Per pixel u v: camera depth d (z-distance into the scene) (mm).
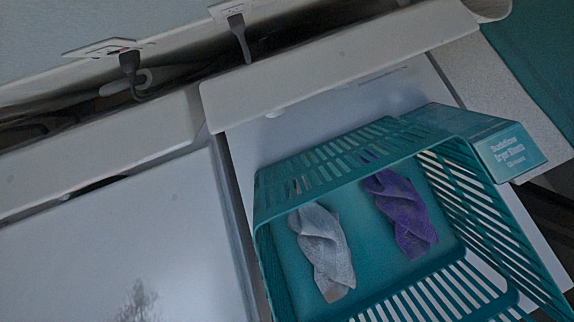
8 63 194
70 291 370
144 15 195
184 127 351
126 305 363
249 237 510
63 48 206
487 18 452
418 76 535
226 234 396
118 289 370
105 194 420
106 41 223
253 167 468
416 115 477
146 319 356
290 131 493
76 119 563
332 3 714
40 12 128
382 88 525
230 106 362
